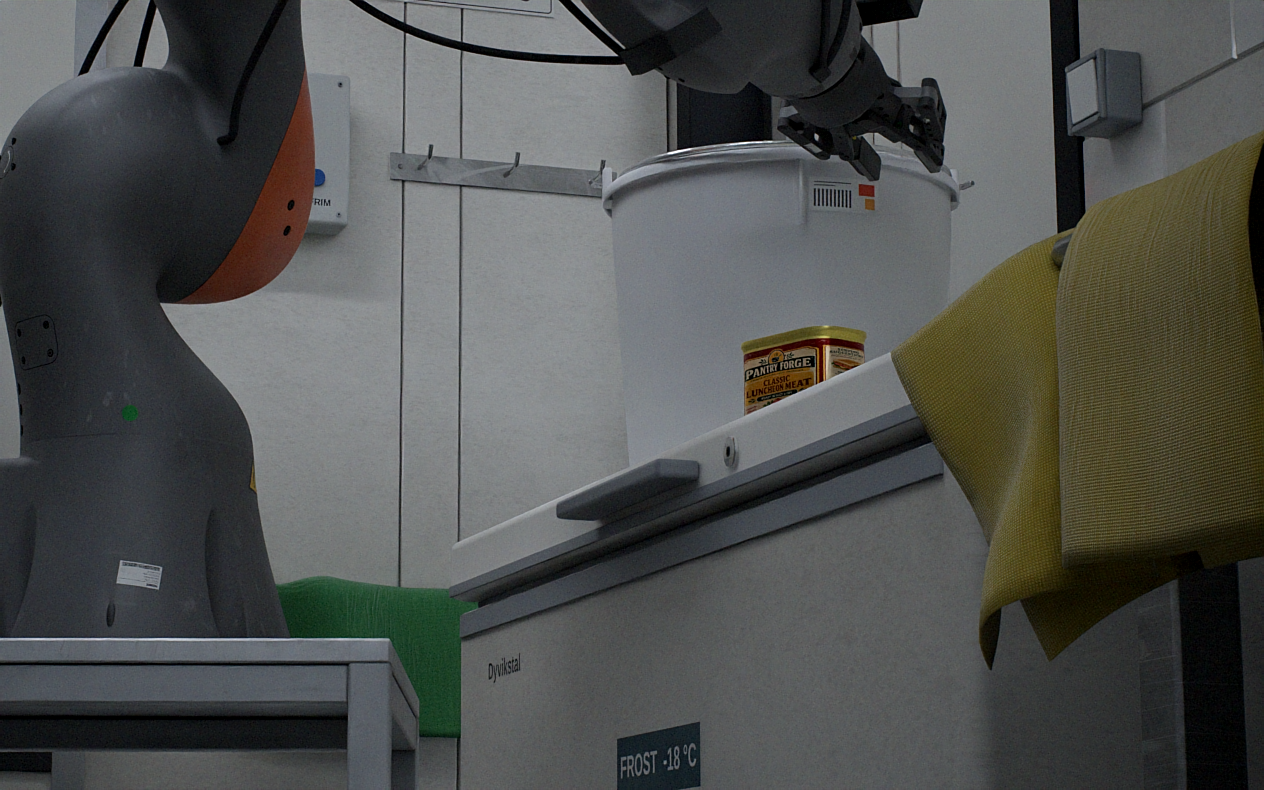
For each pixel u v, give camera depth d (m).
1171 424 1.377
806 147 2.474
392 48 4.122
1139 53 3.015
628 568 2.349
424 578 3.995
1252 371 1.326
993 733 1.811
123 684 2.028
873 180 2.505
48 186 2.225
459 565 2.743
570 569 2.530
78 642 2.033
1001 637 1.824
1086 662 1.838
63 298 2.215
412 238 4.079
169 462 2.198
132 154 2.232
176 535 2.180
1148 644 1.584
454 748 3.964
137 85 2.264
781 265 2.542
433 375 4.052
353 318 4.032
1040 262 1.552
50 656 2.031
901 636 1.896
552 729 2.500
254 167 2.274
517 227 4.130
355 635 3.873
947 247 2.644
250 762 3.877
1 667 2.031
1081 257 1.469
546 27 4.199
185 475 2.200
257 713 2.410
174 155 2.243
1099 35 3.095
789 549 2.068
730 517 2.163
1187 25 2.932
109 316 2.212
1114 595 1.494
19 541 2.208
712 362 2.549
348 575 3.964
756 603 2.116
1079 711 1.831
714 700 2.176
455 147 4.123
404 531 3.999
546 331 4.114
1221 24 2.873
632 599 2.345
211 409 2.231
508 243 4.121
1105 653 1.844
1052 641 1.516
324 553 3.959
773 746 2.072
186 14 2.238
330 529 3.968
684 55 2.230
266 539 3.938
